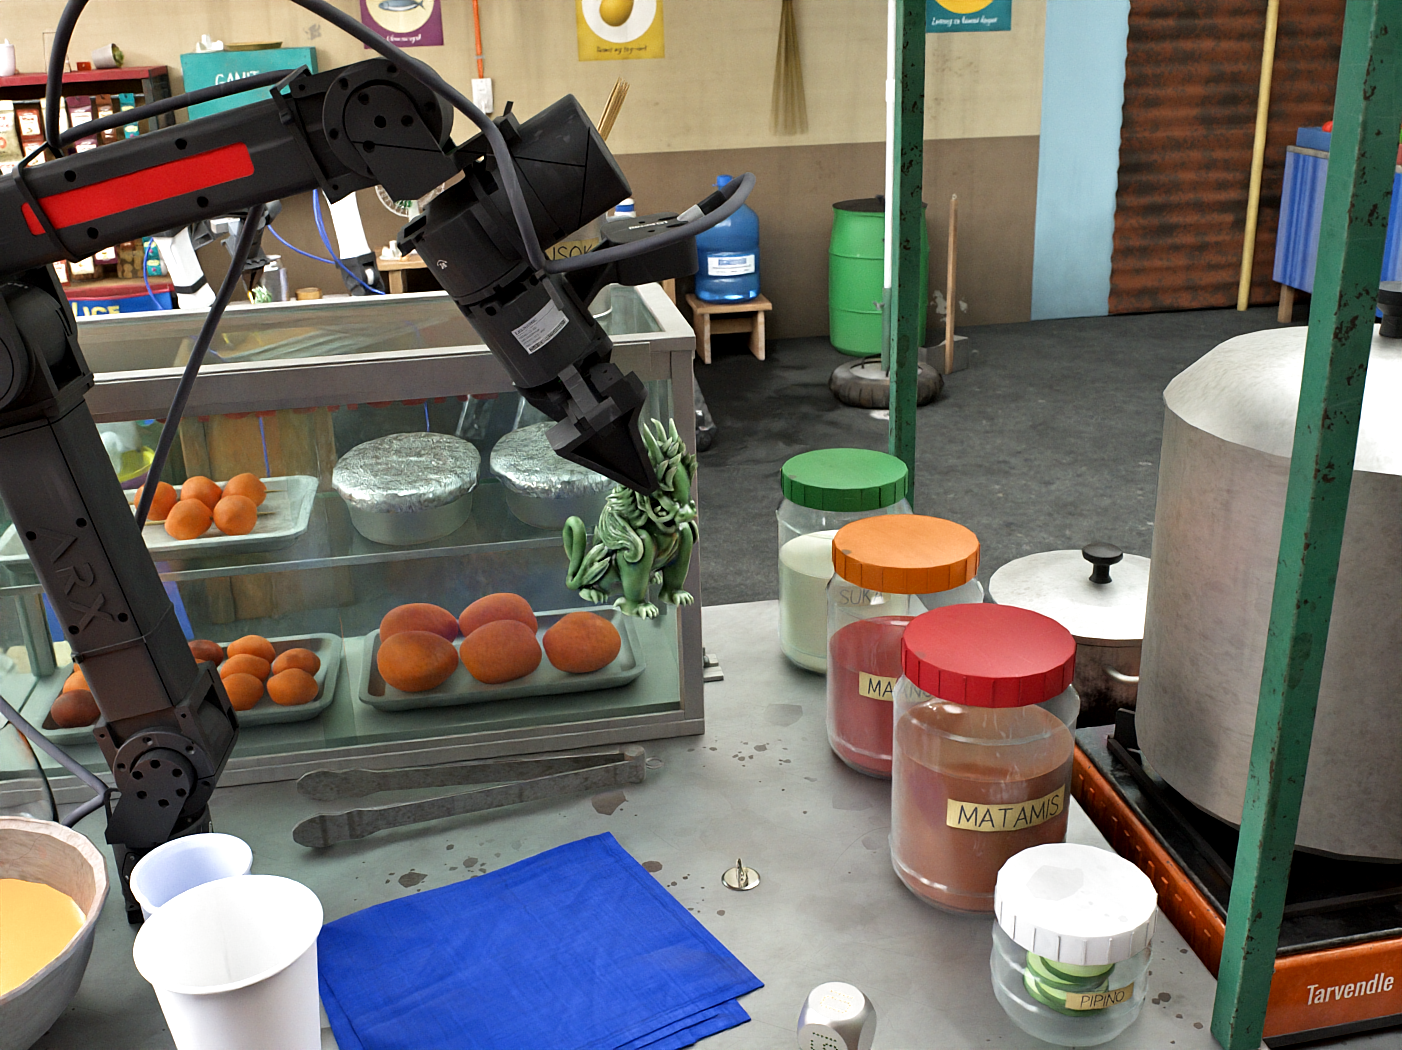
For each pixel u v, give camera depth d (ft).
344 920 2.695
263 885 2.284
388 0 16.659
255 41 16.564
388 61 2.202
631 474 2.625
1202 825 2.881
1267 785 2.130
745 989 2.522
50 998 2.268
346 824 2.995
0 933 2.466
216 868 2.597
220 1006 2.052
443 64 17.040
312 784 3.149
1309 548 1.978
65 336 2.474
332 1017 2.472
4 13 15.958
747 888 2.812
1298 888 2.666
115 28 16.234
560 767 3.212
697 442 14.405
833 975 2.559
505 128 2.275
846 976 2.555
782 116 17.995
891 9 14.619
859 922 2.703
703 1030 2.426
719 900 2.784
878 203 17.653
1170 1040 2.365
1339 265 1.831
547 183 2.286
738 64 17.659
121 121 2.379
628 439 2.578
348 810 2.991
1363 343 1.872
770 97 17.880
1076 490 13.063
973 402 15.908
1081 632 3.553
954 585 3.021
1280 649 2.061
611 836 2.982
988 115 18.459
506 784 3.099
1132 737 3.159
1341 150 1.801
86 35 16.205
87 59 16.301
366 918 2.706
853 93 18.045
